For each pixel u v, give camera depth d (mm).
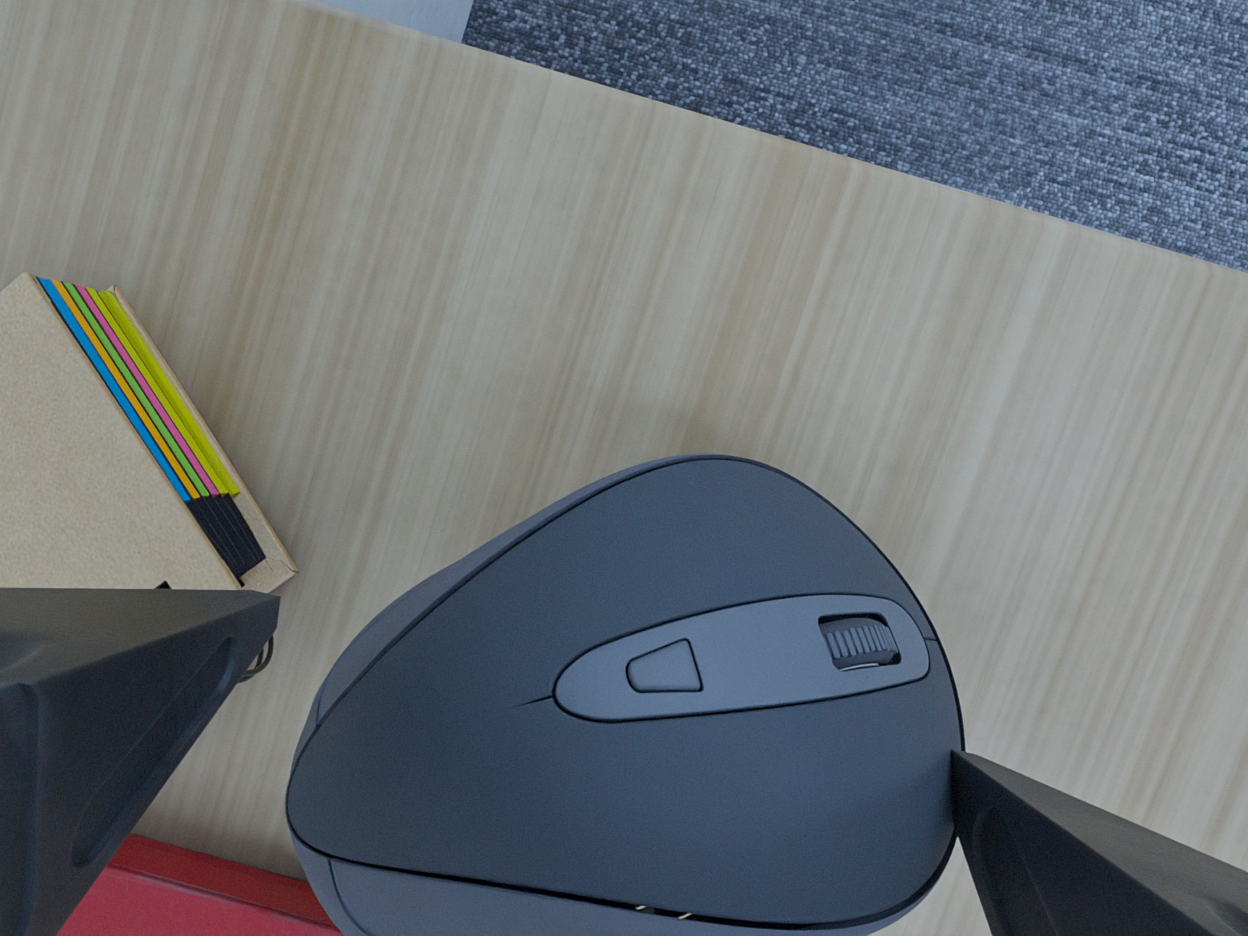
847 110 880
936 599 156
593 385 162
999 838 101
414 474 167
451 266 164
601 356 161
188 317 172
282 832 175
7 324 153
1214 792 152
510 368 164
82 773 72
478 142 162
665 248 159
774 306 157
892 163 878
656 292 159
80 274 174
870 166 154
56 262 175
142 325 173
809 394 157
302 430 170
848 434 156
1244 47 830
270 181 168
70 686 67
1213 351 148
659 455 161
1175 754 152
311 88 166
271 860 176
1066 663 154
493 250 163
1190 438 149
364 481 169
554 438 163
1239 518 149
